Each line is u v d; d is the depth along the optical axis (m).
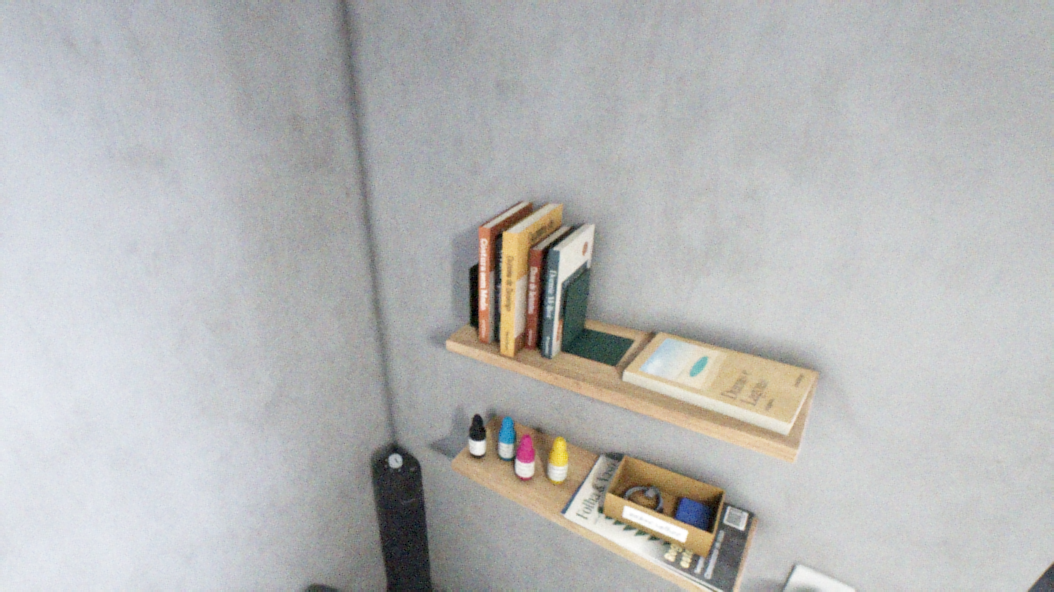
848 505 0.820
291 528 1.394
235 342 1.084
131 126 0.816
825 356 0.752
